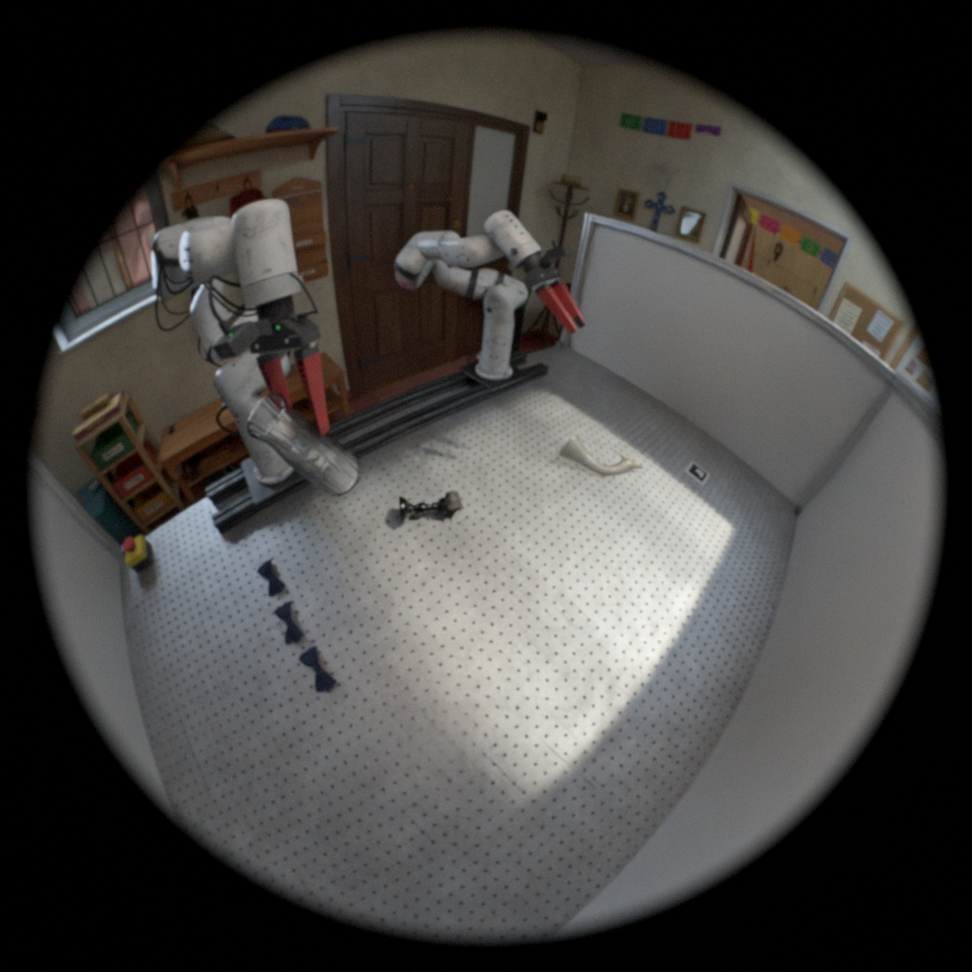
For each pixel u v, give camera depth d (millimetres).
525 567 702
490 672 550
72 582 316
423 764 425
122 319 868
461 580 670
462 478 855
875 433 510
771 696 402
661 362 1144
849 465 621
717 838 216
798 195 958
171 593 533
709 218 1556
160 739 317
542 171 1983
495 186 1916
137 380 1127
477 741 462
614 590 677
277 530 696
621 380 1298
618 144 1619
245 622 540
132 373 1080
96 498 1019
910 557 235
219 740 366
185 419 1479
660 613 642
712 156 1209
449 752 445
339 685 507
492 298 898
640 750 448
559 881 278
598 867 292
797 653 420
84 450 863
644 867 257
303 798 341
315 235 1380
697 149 1246
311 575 636
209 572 592
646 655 579
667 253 885
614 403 1166
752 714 413
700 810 299
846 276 1009
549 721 492
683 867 208
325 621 576
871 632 250
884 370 462
